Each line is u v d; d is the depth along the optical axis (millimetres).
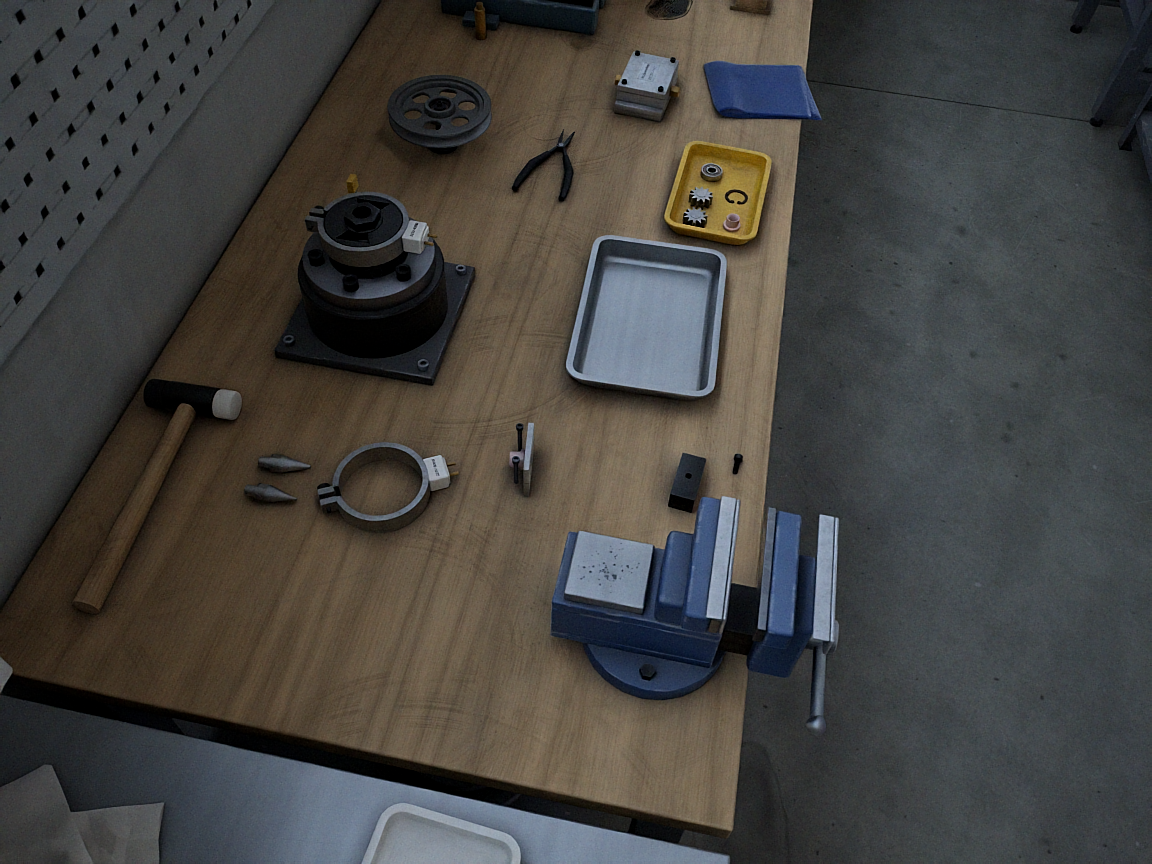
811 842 1679
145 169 1048
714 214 1376
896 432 2236
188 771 882
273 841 848
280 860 839
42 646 949
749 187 1415
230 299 1243
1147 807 1737
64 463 1040
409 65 1576
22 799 849
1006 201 2761
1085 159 2895
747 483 1099
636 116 1510
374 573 1011
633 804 879
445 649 963
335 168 1410
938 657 1898
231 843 846
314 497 1066
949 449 2212
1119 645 1929
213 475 1078
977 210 2732
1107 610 1975
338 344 1163
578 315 1207
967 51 3232
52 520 1037
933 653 1903
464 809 871
